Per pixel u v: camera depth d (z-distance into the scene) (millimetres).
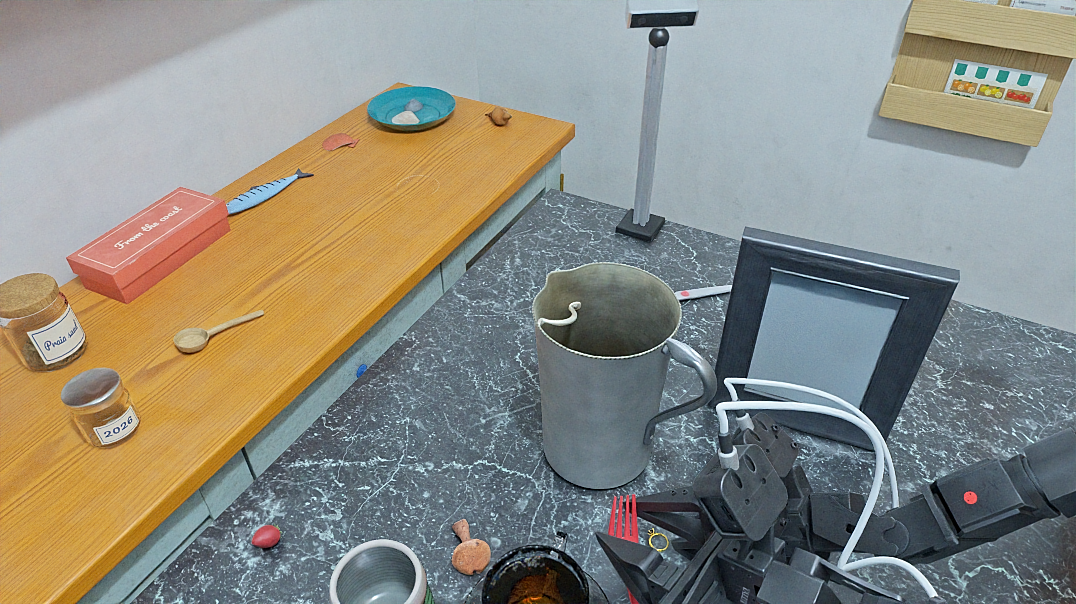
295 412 961
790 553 630
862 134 1510
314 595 703
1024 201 1433
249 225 1167
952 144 1437
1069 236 1430
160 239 1042
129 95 1077
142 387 899
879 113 1413
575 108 1806
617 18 1622
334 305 1014
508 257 1114
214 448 826
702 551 523
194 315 1001
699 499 461
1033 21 1214
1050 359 937
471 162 1314
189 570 724
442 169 1296
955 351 950
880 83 1438
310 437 851
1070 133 1331
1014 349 952
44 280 894
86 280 1030
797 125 1564
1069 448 505
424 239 1133
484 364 939
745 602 502
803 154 1594
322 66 1400
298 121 1389
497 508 775
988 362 934
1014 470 515
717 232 1812
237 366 925
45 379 910
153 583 713
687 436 847
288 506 779
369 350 1070
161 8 1079
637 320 780
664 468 813
